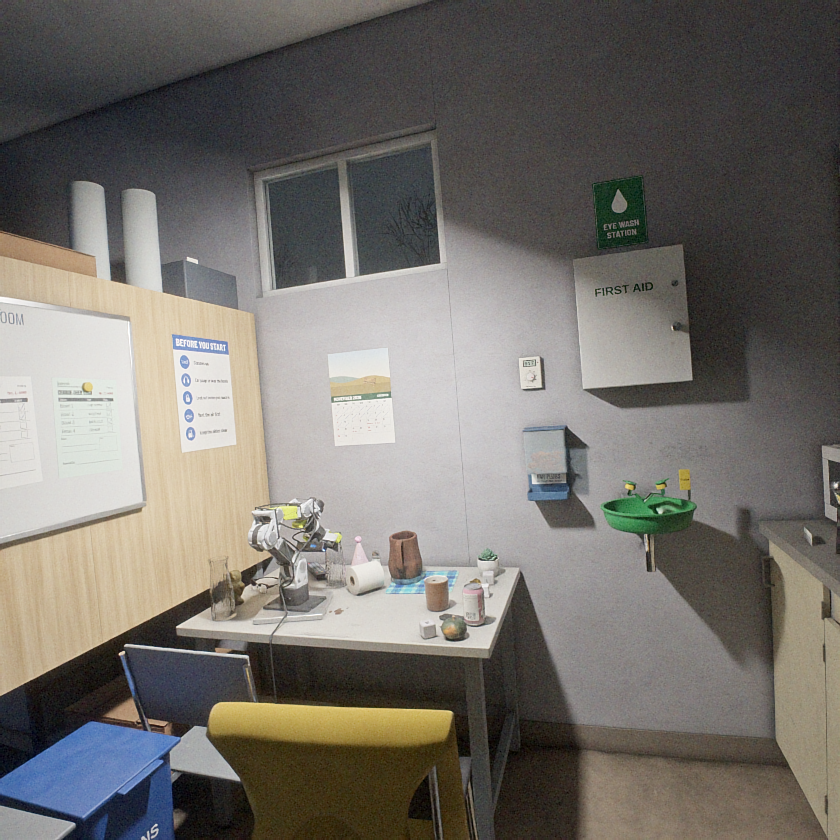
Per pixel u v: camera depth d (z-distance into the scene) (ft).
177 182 8.268
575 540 6.738
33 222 9.214
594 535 6.667
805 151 5.802
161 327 6.121
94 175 8.759
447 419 7.158
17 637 4.303
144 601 5.606
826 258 5.795
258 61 7.761
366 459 7.527
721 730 6.319
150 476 5.819
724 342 6.141
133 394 5.580
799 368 5.925
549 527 6.826
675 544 6.393
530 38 6.617
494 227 6.861
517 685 7.036
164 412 6.082
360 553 6.926
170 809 4.261
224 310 7.249
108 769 3.978
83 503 4.932
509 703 6.786
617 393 6.515
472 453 7.078
